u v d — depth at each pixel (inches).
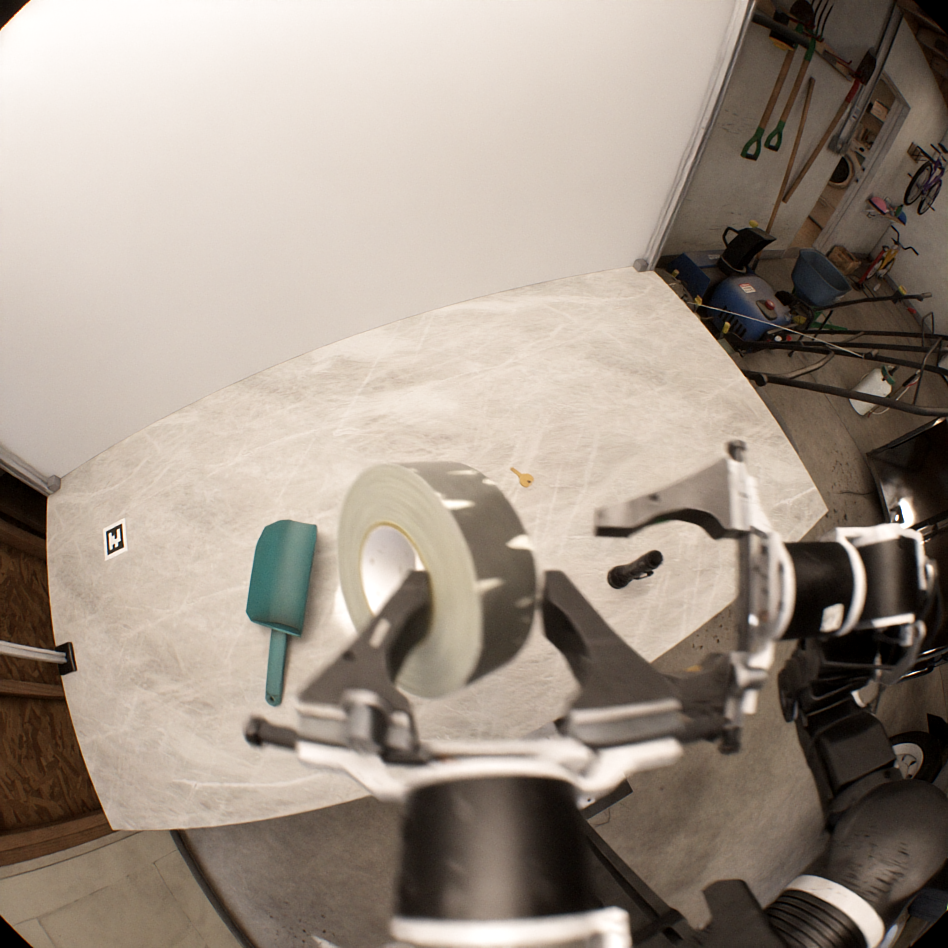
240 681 20.33
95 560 22.17
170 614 21.47
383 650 5.81
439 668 7.60
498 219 26.76
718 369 32.34
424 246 26.53
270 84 11.86
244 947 22.04
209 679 20.09
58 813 16.03
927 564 5.07
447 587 7.26
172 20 5.76
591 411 29.37
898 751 30.03
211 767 17.56
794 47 21.20
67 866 10.62
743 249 58.52
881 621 5.27
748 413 30.54
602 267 36.17
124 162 10.86
